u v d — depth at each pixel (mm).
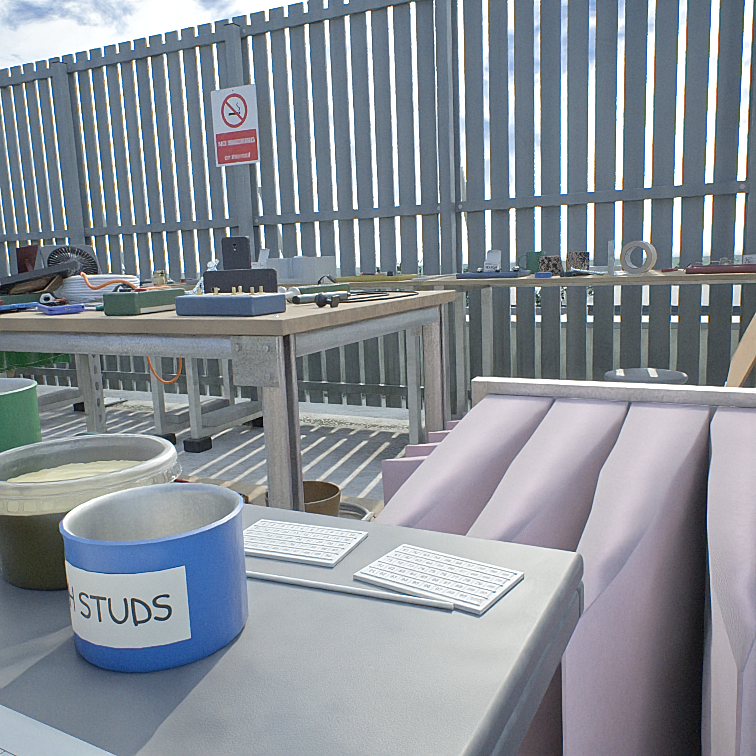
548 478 669
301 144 3892
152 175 4384
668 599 694
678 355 3210
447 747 220
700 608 863
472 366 3653
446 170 3458
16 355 2064
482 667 262
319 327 1155
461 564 342
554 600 311
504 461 784
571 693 464
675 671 739
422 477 697
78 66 4470
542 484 658
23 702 252
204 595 271
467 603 305
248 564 358
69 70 4508
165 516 323
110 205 4574
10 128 4864
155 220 4430
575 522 721
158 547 259
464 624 292
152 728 235
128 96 4370
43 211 4850
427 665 264
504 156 3414
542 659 292
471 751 220
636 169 3166
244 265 1586
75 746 228
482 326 3374
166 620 264
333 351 4008
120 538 315
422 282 2847
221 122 3987
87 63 4434
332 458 3339
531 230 3412
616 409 864
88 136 4565
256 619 303
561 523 672
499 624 291
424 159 3594
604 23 3132
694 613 829
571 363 3427
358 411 4324
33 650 286
